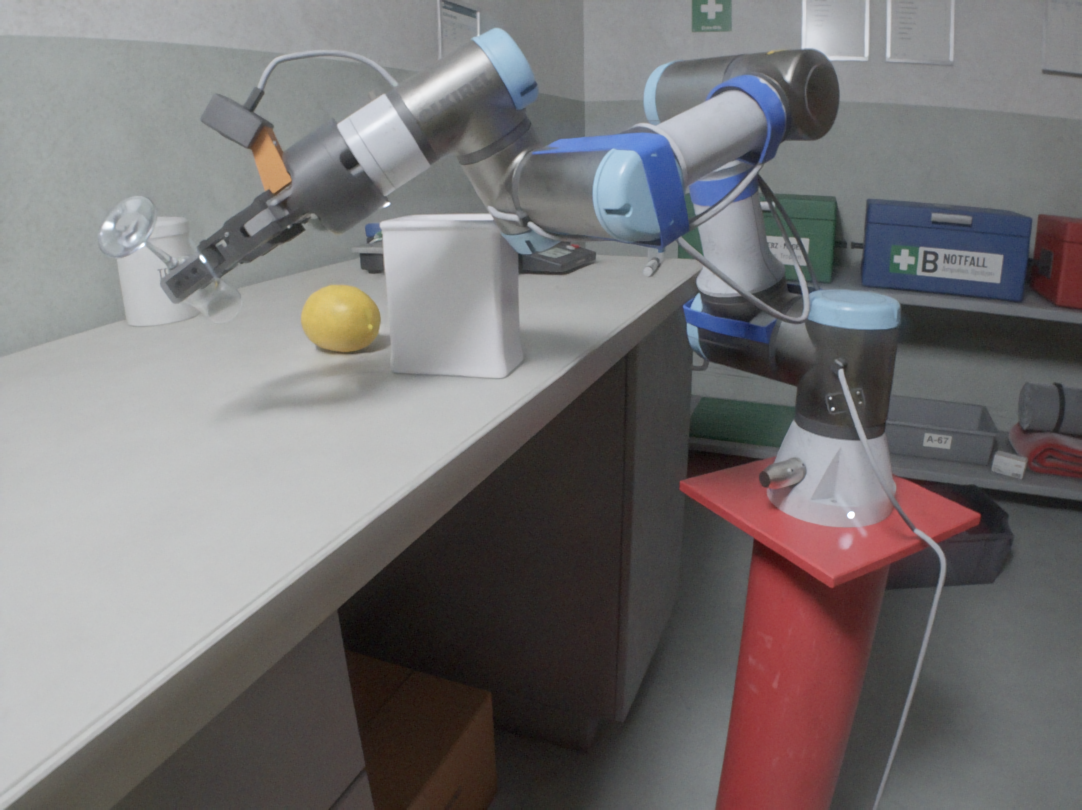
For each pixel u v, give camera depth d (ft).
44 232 2.938
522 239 1.847
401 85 1.619
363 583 1.379
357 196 1.636
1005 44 6.926
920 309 8.324
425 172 5.871
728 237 2.213
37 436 1.839
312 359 2.495
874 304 2.018
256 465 1.631
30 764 0.760
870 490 2.142
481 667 4.558
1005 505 7.400
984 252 6.498
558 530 3.977
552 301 3.361
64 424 1.926
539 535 4.037
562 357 2.438
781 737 2.469
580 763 4.394
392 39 5.164
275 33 4.063
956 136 7.506
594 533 3.894
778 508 2.300
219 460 1.661
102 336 3.014
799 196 7.631
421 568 4.468
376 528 1.401
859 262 8.438
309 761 1.409
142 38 3.213
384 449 1.708
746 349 2.341
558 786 4.220
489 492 4.072
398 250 2.161
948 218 6.472
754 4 7.878
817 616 2.262
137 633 1.027
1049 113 6.981
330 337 2.455
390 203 5.478
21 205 2.804
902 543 2.056
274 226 1.520
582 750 4.472
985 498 6.540
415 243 2.140
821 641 2.290
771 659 2.410
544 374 2.256
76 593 1.123
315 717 1.417
